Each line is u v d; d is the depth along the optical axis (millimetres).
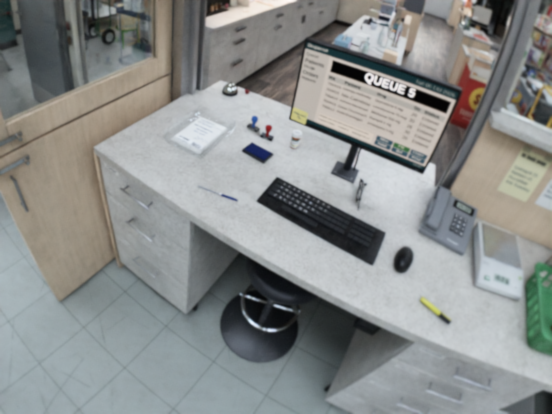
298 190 1041
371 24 3043
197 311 1481
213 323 1424
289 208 978
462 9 7043
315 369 1185
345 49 947
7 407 883
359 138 1013
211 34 2859
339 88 999
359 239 859
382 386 733
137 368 1185
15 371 1051
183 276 1204
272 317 1415
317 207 975
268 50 4053
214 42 2945
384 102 916
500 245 728
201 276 1319
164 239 1167
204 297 1557
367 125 979
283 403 1047
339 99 1013
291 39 4645
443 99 791
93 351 1230
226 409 1032
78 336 1286
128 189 1186
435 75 4572
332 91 1019
